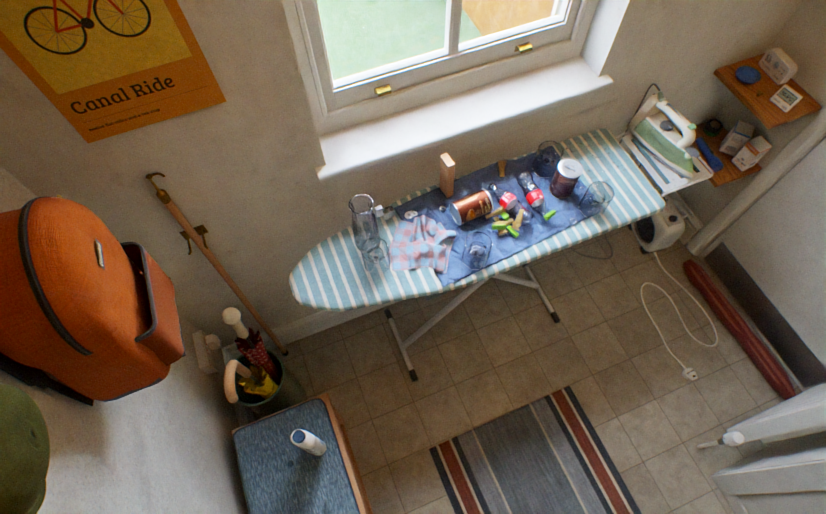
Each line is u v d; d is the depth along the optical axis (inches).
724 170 76.96
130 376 36.28
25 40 32.38
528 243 58.50
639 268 96.42
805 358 81.93
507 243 58.54
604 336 90.06
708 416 83.38
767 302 85.25
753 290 87.21
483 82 59.31
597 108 65.89
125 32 34.39
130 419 44.84
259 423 64.69
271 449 63.01
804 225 73.92
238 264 63.89
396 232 59.46
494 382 86.34
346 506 59.94
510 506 77.17
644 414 83.62
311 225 62.91
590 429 82.41
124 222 49.75
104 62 35.55
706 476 79.08
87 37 33.70
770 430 67.13
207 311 70.84
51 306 27.89
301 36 44.80
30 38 32.39
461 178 63.07
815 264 74.45
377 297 55.60
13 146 38.34
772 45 69.06
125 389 37.89
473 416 83.70
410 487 78.69
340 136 56.11
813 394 69.61
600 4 55.39
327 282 56.53
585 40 60.00
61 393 35.65
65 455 34.32
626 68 60.89
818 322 77.38
